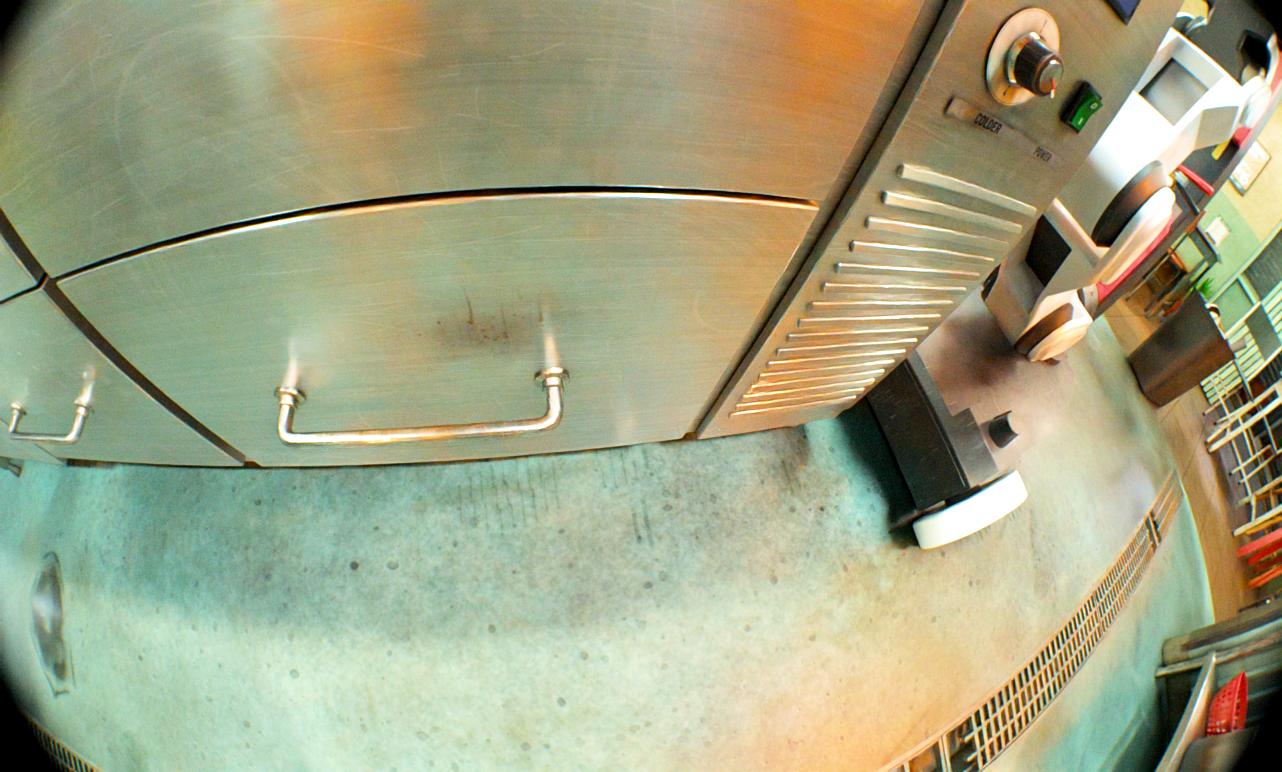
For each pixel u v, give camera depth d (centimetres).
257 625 36.5
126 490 37.2
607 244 22.1
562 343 28.9
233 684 30.2
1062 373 68.9
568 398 35.8
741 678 46.6
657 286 25.9
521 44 12.5
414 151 15.0
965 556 60.2
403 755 33.2
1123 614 53.2
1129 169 23.4
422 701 38.2
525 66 13.3
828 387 47.4
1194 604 52.9
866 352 42.3
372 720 34.8
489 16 11.3
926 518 54.5
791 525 60.0
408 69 12.1
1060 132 18.9
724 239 23.4
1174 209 49.7
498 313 25.0
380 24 10.2
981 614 54.0
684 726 42.2
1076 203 31.7
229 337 20.2
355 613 42.2
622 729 41.1
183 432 27.7
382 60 11.4
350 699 35.5
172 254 13.8
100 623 22.8
